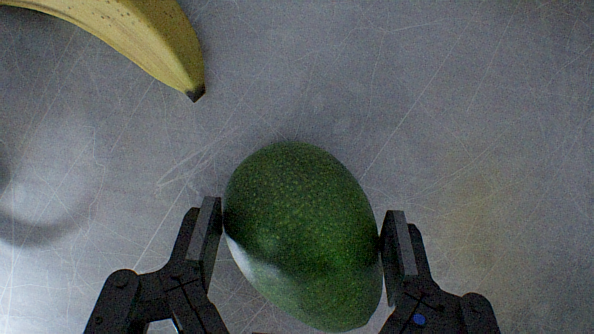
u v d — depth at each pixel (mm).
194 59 189
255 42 215
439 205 236
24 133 209
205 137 219
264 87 219
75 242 219
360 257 169
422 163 232
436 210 236
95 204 218
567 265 251
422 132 230
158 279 143
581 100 237
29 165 211
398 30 221
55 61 206
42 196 214
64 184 215
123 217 220
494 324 133
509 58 229
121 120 214
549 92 234
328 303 171
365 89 224
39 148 211
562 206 245
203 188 222
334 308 173
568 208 245
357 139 227
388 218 177
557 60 233
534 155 238
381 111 226
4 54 202
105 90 211
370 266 175
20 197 213
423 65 225
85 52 207
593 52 234
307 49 218
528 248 246
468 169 235
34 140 210
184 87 191
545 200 243
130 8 173
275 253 161
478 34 226
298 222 160
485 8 224
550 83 234
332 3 216
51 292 221
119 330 120
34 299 220
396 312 135
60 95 209
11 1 176
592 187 245
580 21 231
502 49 228
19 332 222
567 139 239
